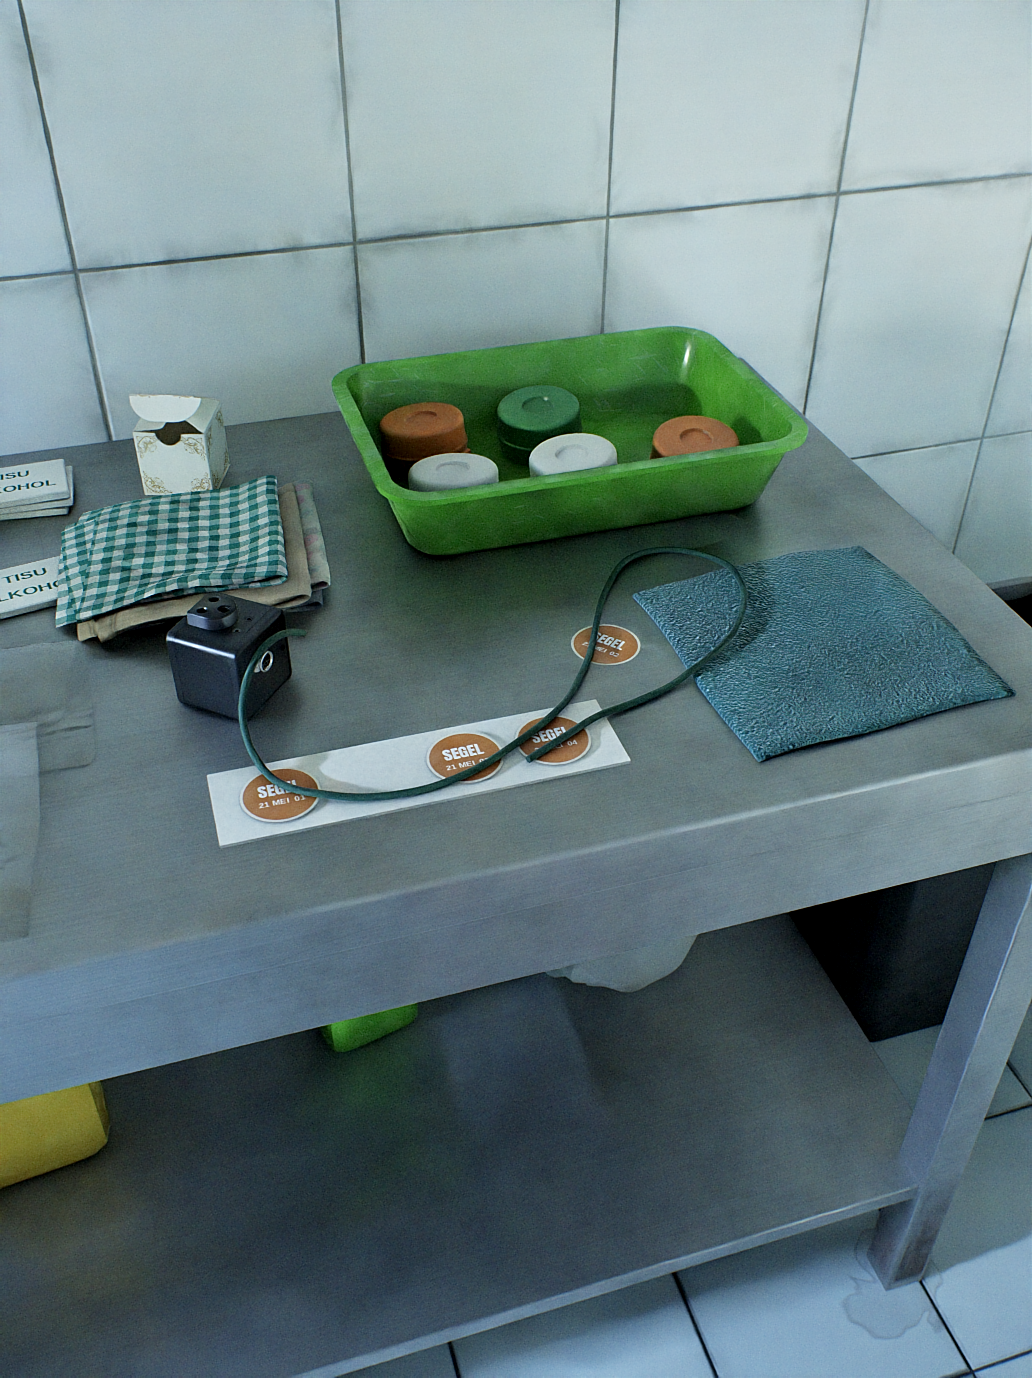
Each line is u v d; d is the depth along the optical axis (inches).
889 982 48.14
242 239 36.71
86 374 37.68
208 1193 39.23
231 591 31.51
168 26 33.00
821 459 38.12
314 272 37.89
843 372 45.61
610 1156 40.25
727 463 33.97
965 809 28.81
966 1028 35.22
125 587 31.48
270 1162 40.05
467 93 36.17
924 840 29.05
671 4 36.38
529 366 38.77
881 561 33.75
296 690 29.42
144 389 38.46
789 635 30.99
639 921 27.72
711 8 36.77
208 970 24.32
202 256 36.66
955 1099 36.52
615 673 29.95
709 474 34.10
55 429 38.38
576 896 26.25
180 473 35.85
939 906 45.56
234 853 25.36
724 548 34.23
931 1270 43.88
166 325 37.52
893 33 38.80
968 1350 41.79
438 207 37.84
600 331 41.81
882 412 47.18
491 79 36.14
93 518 34.82
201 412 35.68
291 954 24.73
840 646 30.65
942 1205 40.46
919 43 39.23
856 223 42.24
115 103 33.69
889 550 34.18
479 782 26.88
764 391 36.32
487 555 33.93
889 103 40.10
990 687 29.37
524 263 39.66
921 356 46.20
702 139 38.99
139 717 28.65
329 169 36.28
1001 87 40.90
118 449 38.50
